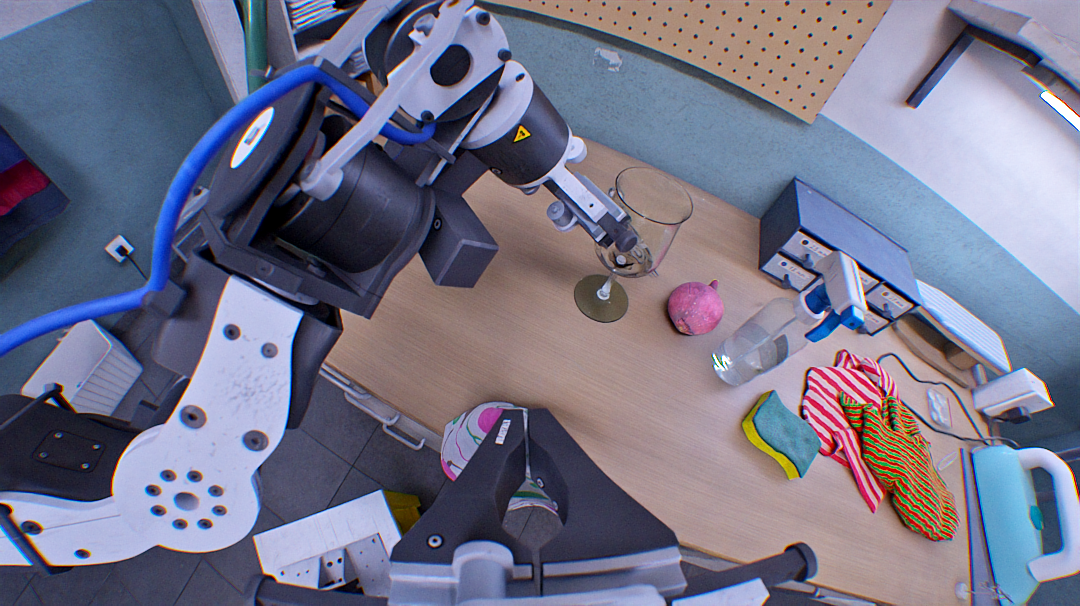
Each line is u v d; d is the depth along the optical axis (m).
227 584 0.784
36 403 0.086
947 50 0.276
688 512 0.356
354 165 0.120
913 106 0.345
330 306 0.167
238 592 0.781
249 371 0.104
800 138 0.490
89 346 0.958
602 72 0.568
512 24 0.555
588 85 0.598
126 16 0.675
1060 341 0.404
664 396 0.428
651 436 0.400
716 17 0.404
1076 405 0.450
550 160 0.203
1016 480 0.325
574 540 0.096
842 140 0.452
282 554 0.556
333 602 0.077
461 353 0.423
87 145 0.749
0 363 0.645
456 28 0.102
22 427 0.079
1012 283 0.411
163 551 0.774
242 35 0.903
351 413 1.171
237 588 0.787
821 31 0.347
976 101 0.294
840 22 0.325
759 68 0.431
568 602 0.067
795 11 0.346
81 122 0.701
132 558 0.728
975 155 0.338
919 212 0.451
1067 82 0.164
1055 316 0.387
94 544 0.079
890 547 0.337
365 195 0.127
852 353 0.506
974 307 0.489
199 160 0.066
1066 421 0.490
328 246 0.131
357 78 1.709
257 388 0.107
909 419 0.431
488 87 0.153
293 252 0.144
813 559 0.083
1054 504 0.474
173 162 1.100
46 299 0.766
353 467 1.078
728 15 0.394
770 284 0.555
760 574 0.083
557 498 0.130
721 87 0.496
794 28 0.363
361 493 1.039
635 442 0.394
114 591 0.656
